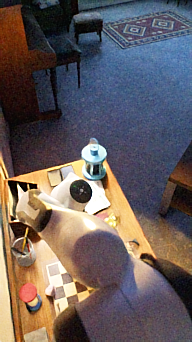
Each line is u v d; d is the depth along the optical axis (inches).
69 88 131.77
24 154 102.00
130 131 105.57
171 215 78.32
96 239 15.15
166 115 110.41
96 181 53.16
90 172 53.27
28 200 26.44
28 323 37.25
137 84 128.66
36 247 44.99
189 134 101.32
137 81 130.52
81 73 140.96
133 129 106.23
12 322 35.27
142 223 77.39
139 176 89.48
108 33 173.51
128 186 87.03
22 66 94.08
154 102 117.38
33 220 21.88
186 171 67.68
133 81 130.85
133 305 12.82
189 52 146.10
